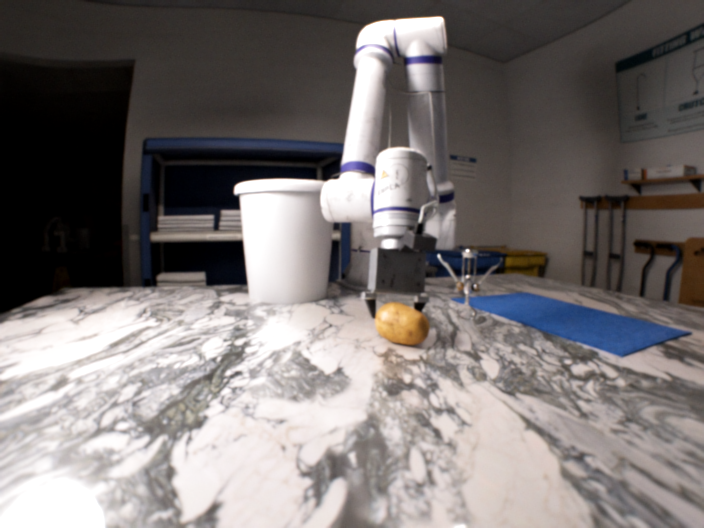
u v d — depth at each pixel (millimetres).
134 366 500
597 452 280
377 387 480
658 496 224
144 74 2122
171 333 683
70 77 2977
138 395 408
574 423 341
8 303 4073
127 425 334
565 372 487
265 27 2359
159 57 2140
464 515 228
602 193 2240
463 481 272
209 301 997
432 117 1019
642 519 205
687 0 1637
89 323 696
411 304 1004
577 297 1056
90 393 389
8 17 1800
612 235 2179
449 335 713
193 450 310
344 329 760
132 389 422
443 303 1015
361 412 410
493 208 3137
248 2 2193
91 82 3186
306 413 405
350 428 374
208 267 2324
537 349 603
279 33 2398
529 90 2821
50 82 3025
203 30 2215
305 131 2543
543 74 2630
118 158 7176
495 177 3119
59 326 648
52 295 945
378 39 968
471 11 2236
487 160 3075
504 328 749
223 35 2269
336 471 296
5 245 6176
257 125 2430
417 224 601
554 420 355
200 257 2301
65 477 237
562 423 345
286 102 2477
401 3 2237
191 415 379
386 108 2724
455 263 2420
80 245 4438
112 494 227
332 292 1175
